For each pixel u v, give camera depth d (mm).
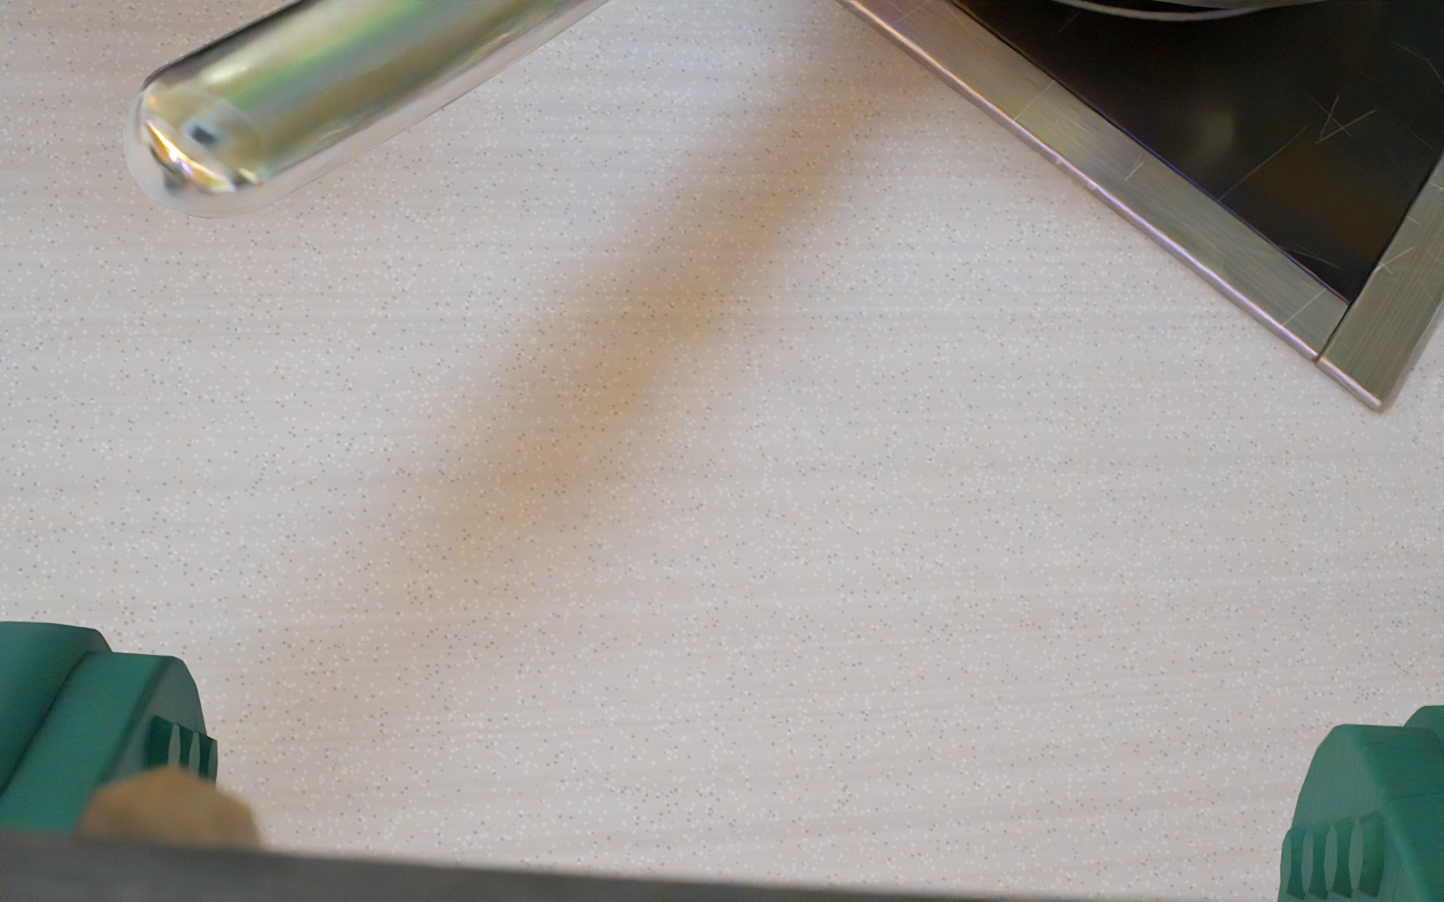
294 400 539
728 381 570
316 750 511
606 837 522
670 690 538
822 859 533
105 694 114
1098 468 588
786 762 539
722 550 554
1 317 527
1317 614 590
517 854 515
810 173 597
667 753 532
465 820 515
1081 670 567
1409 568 602
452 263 562
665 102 594
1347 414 614
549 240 571
